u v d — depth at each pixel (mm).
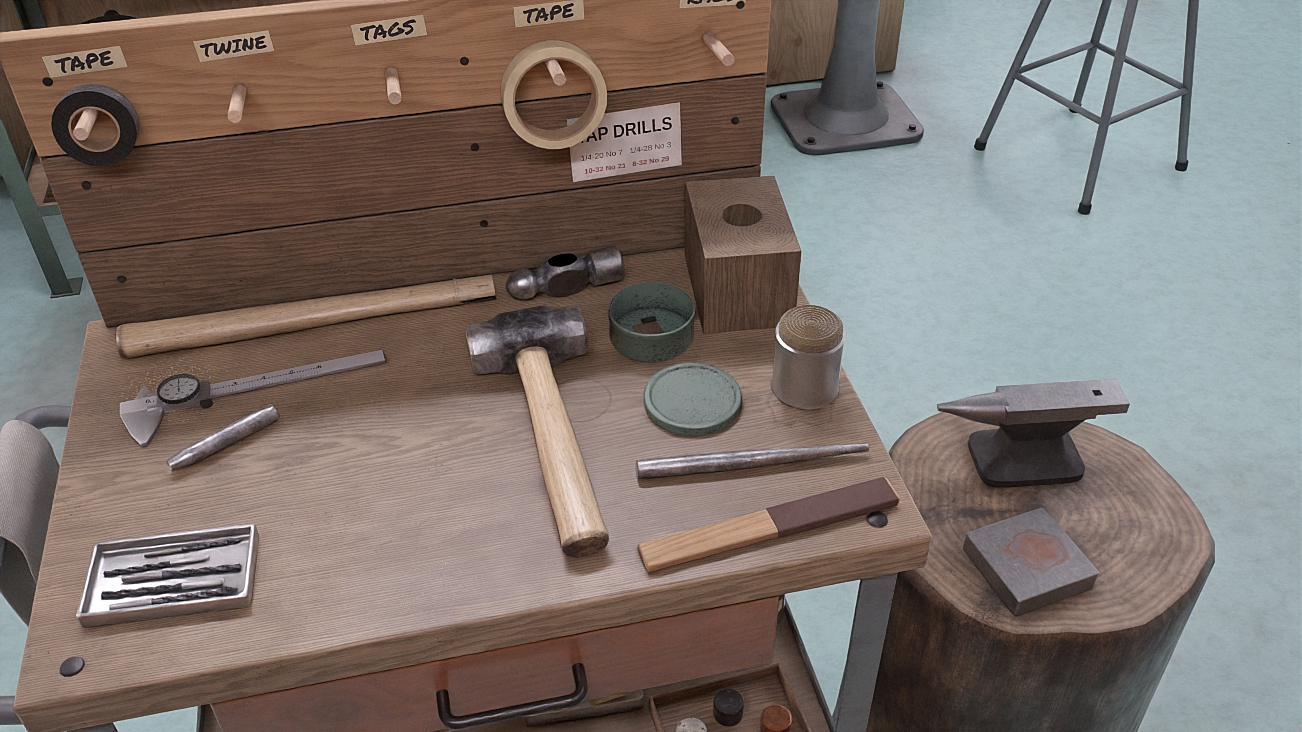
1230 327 2498
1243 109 3170
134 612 904
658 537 971
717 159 1206
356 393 1101
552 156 1161
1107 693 1295
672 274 1234
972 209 2827
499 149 1143
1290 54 3400
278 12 1012
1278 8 3621
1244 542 2066
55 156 1051
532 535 973
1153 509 1350
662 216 1236
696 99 1156
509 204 1185
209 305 1183
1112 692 1297
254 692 904
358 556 958
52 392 2367
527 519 986
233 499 1004
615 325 1124
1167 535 1322
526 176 1169
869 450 1043
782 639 1354
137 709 886
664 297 1177
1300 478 2177
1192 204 2838
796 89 3263
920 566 992
